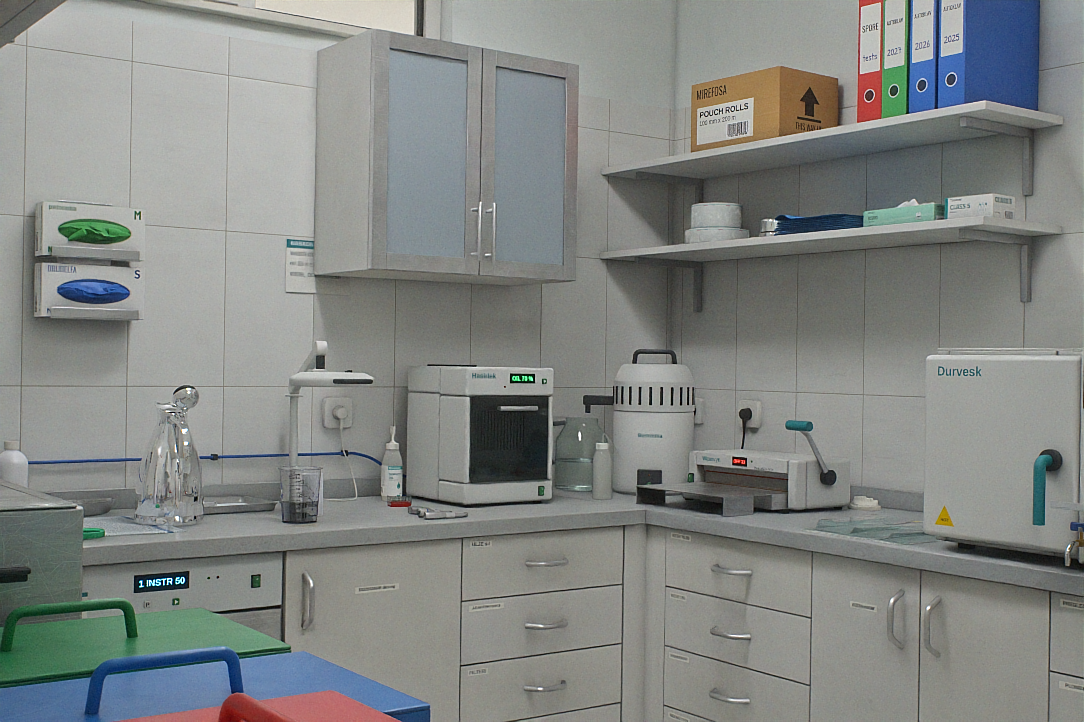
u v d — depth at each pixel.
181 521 2.927
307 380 3.009
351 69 3.400
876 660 2.841
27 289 3.134
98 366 3.233
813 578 2.990
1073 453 2.480
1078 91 3.135
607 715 3.392
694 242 3.854
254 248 3.465
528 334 3.975
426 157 3.400
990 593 2.612
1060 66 3.175
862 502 3.496
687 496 3.640
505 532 3.180
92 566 2.639
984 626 2.623
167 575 2.726
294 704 0.824
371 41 3.320
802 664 3.013
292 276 3.525
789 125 3.584
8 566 1.301
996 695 2.598
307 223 3.552
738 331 4.052
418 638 3.066
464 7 3.834
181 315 3.352
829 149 3.578
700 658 3.289
